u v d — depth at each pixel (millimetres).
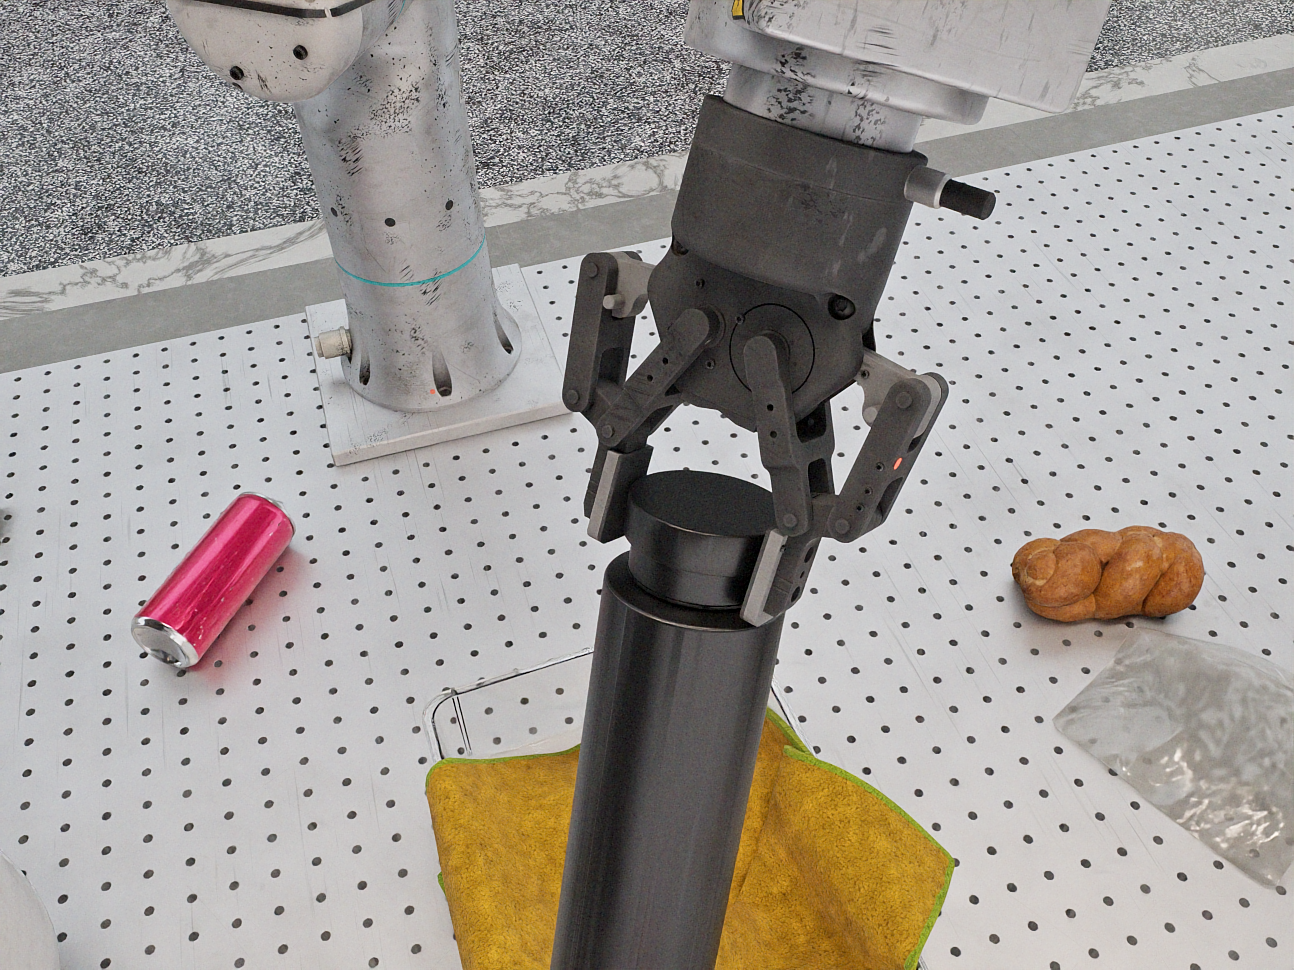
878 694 841
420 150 878
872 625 882
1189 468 980
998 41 326
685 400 426
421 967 720
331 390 1049
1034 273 1161
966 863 755
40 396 1078
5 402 1074
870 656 863
